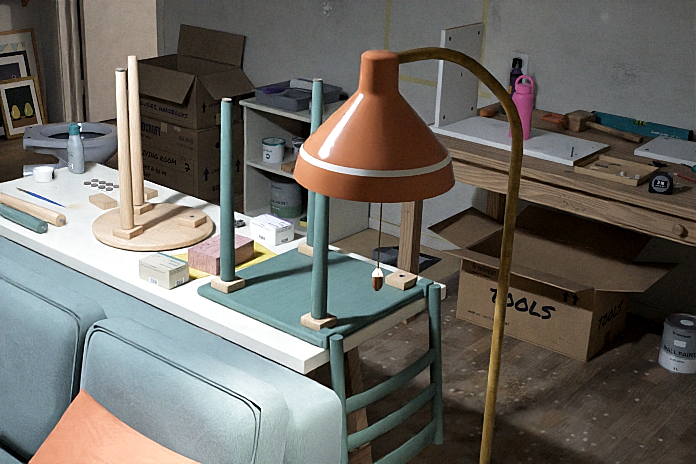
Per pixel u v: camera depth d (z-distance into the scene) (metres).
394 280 2.344
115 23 6.338
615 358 3.708
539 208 4.211
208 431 1.798
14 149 5.852
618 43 3.828
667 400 3.436
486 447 1.522
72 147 3.075
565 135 3.666
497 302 1.437
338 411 1.884
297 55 4.904
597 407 3.375
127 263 2.475
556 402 3.394
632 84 3.834
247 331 2.157
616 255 3.871
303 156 1.283
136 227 2.590
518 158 1.355
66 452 1.841
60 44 6.137
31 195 2.910
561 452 3.113
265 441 1.770
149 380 1.891
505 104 1.323
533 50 4.068
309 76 4.889
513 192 1.373
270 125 4.787
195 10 5.288
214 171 5.113
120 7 6.333
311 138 1.298
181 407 1.843
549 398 3.418
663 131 3.725
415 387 3.453
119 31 6.377
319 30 4.772
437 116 3.687
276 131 4.832
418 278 2.457
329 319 2.133
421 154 1.249
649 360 3.704
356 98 1.272
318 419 1.843
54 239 2.603
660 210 3.069
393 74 1.259
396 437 3.157
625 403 3.406
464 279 3.905
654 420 3.311
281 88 4.503
